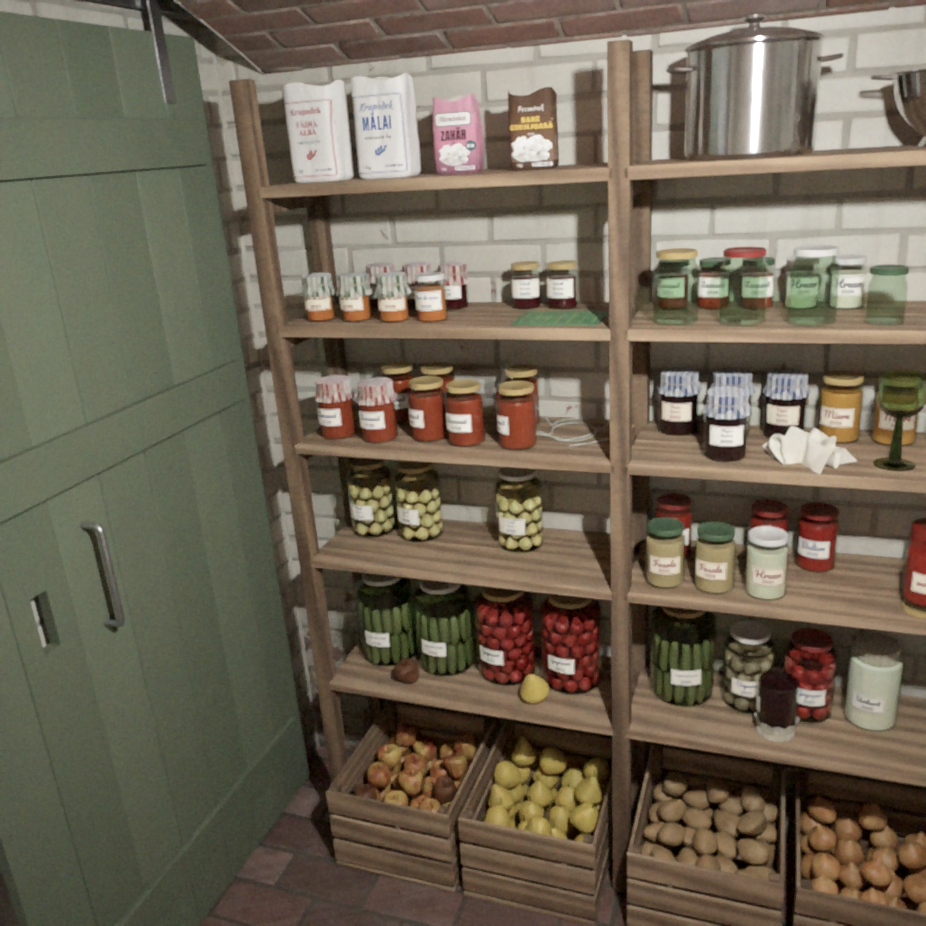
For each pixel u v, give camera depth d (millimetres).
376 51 1926
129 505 1843
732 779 2290
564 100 1875
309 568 2160
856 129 1712
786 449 1722
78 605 1722
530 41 1841
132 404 1824
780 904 1902
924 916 1793
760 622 2145
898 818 2169
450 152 1768
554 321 1792
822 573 1914
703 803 2269
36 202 1571
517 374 1996
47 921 1694
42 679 1647
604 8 1695
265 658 2386
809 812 2170
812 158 1480
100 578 1775
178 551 2005
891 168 1717
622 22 1739
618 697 1991
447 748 2519
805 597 1823
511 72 1889
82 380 1698
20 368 1557
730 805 2243
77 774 1747
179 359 1969
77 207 1660
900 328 1547
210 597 2132
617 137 1571
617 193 1605
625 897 2182
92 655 1767
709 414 1738
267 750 2390
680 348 1977
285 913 2205
